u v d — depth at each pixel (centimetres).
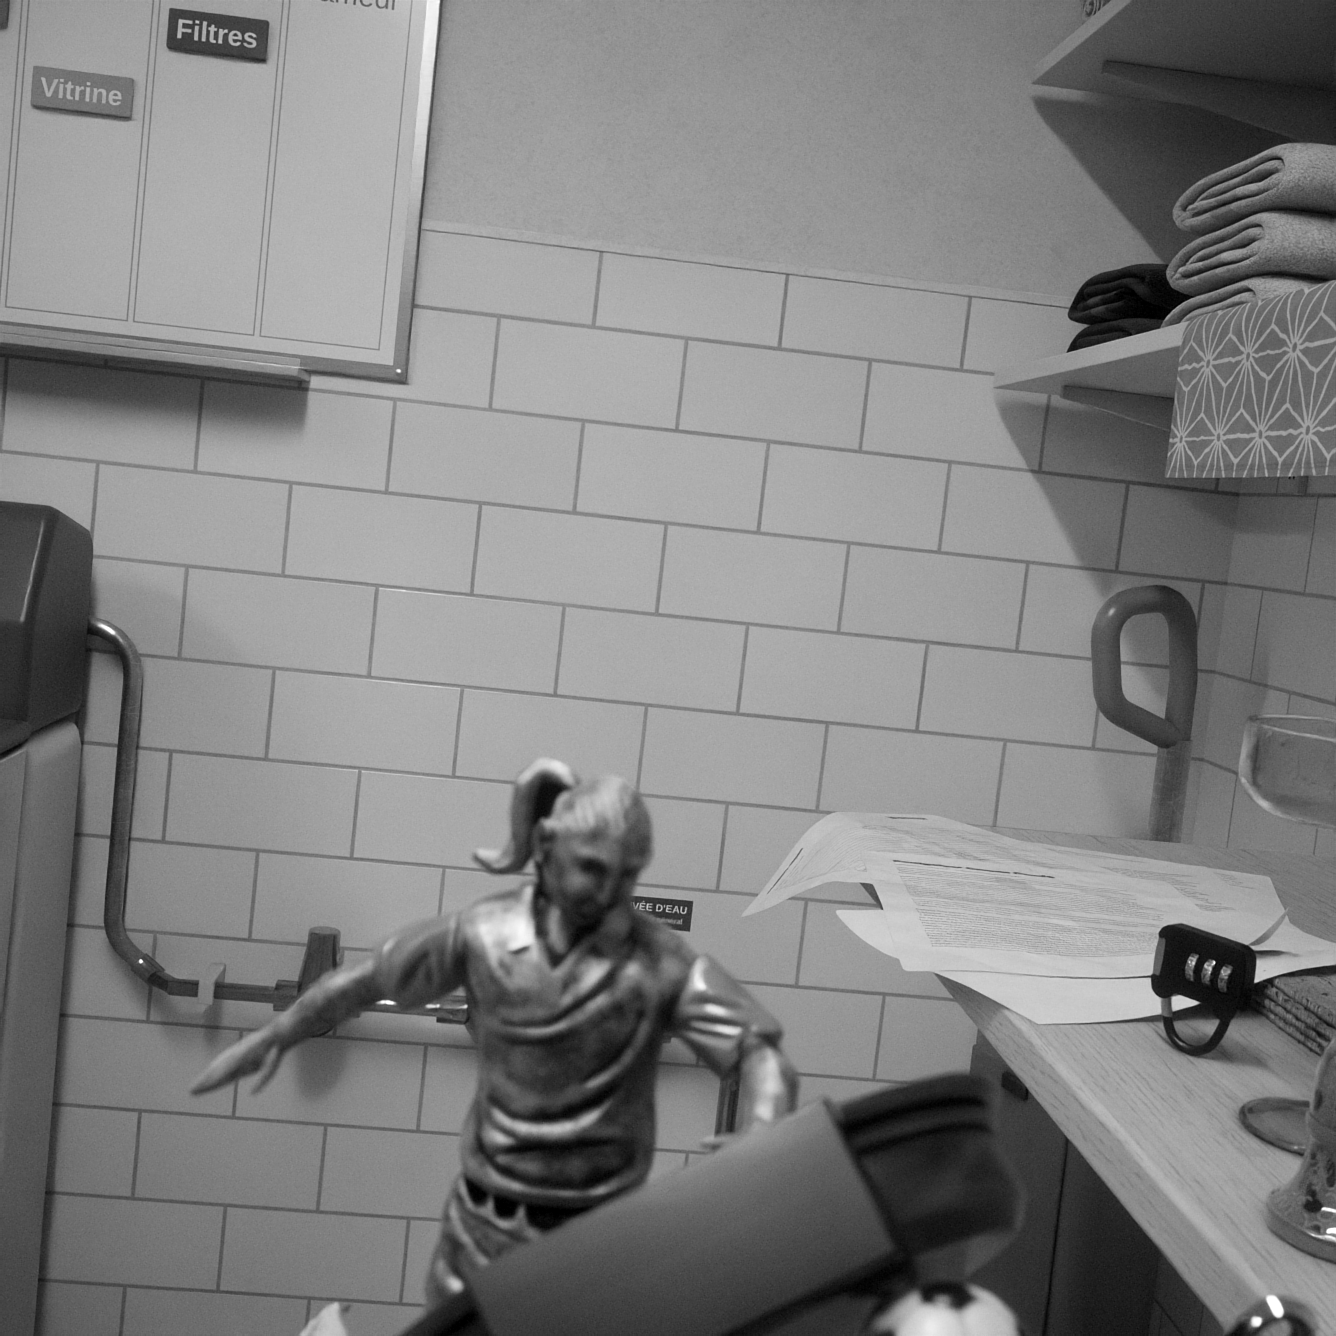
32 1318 182.6
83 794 186.7
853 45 185.9
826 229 187.5
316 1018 31.3
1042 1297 168.6
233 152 180.7
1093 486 192.2
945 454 190.6
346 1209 193.3
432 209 184.1
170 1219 191.9
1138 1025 83.3
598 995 29.7
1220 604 194.7
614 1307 23.7
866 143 187.0
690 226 186.4
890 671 192.4
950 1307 23.9
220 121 180.3
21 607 159.2
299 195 181.7
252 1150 191.9
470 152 183.8
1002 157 188.3
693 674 190.7
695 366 187.5
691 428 188.1
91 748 186.3
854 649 191.9
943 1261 25.6
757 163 186.3
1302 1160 59.7
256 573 185.9
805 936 194.5
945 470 190.8
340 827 189.2
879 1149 24.7
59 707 171.3
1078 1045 78.9
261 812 188.4
